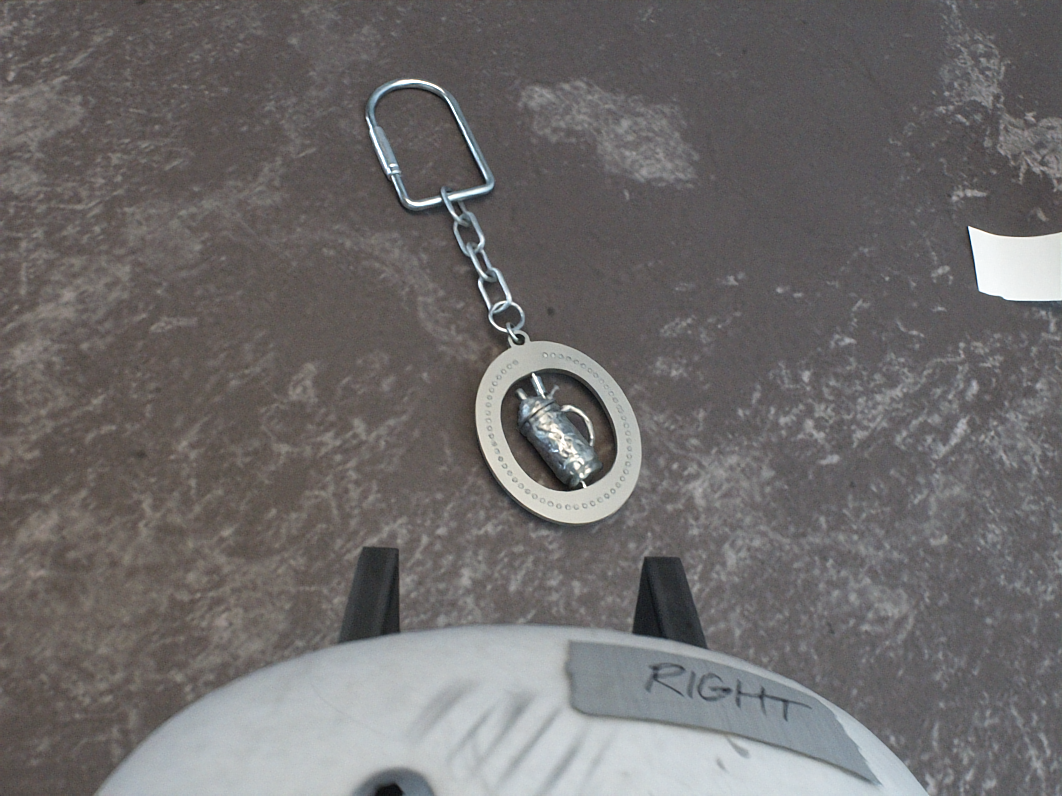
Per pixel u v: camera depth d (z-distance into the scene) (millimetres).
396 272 177
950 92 234
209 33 193
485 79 203
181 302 165
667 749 50
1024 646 169
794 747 54
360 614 80
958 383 193
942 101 231
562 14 217
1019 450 188
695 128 210
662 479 169
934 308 200
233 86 188
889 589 168
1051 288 203
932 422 187
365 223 180
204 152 180
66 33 186
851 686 158
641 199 197
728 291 191
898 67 234
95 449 150
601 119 205
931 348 195
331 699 54
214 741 54
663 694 54
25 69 180
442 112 197
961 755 157
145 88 184
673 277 190
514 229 187
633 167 201
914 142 223
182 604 142
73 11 189
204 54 191
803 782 51
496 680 54
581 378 169
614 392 168
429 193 186
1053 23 256
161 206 173
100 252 166
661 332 183
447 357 171
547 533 160
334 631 145
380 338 170
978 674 164
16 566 140
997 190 221
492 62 206
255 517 151
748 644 158
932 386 191
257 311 167
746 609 161
